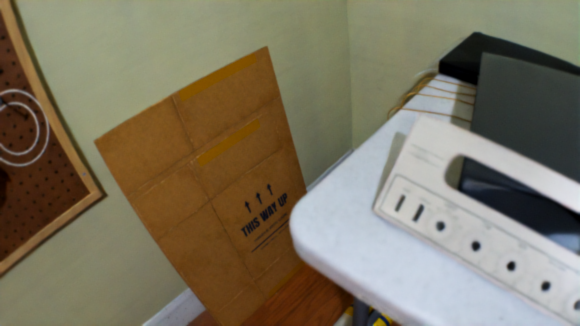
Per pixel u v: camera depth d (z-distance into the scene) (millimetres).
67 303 643
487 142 302
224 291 920
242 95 834
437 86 579
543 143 312
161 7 598
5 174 445
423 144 345
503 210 302
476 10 746
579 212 233
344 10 1036
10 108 421
